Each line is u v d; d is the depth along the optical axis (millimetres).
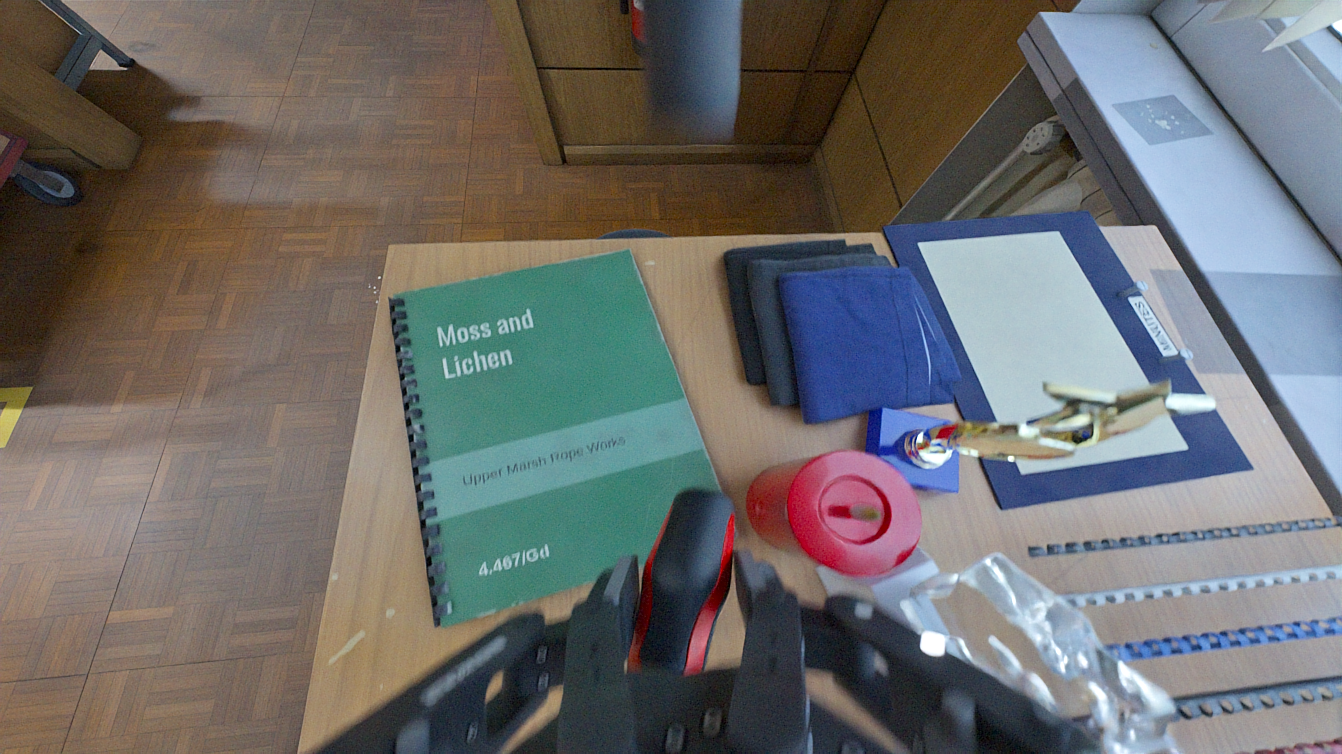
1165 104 507
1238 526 326
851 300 337
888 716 92
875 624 100
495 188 1285
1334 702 286
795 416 335
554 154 1292
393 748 73
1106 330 380
